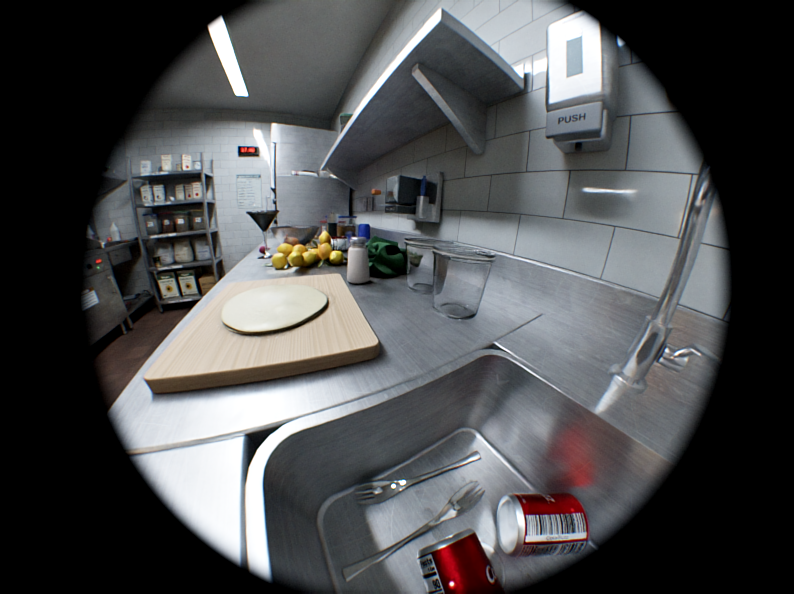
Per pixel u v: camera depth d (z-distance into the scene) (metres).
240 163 1.828
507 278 0.434
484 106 0.397
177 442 0.085
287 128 1.472
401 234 0.834
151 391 0.109
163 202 1.293
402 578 0.106
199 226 1.647
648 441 0.097
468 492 0.190
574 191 0.299
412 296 0.410
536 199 0.369
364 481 0.204
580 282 0.295
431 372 0.203
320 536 0.134
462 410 0.271
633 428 0.114
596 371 0.196
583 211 0.292
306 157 1.669
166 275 1.527
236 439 0.104
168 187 1.450
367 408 0.156
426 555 0.106
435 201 0.615
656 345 0.140
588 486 0.131
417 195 0.632
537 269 0.368
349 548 0.129
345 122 0.792
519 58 0.301
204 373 0.133
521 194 0.397
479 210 0.509
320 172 1.557
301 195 1.281
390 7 0.668
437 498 0.189
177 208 1.581
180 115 1.251
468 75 0.305
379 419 0.170
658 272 0.200
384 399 0.165
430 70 0.301
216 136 1.564
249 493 0.075
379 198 1.055
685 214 0.156
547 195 0.346
